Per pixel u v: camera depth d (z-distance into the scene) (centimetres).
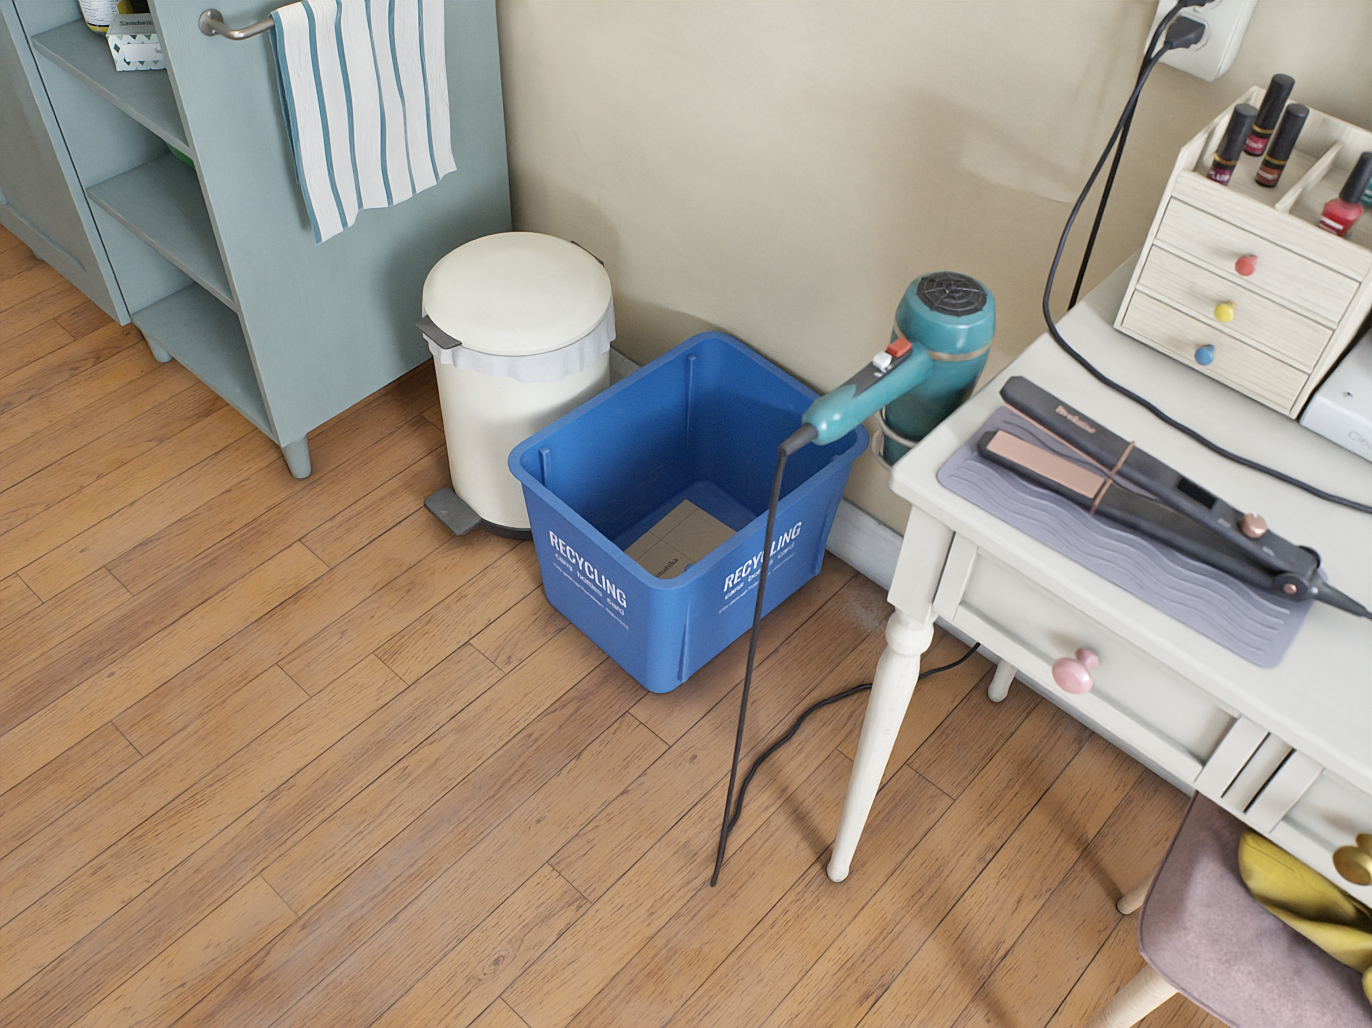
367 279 183.0
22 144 191.4
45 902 150.0
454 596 183.7
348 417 207.7
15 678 171.0
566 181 189.3
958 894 155.8
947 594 106.4
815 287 164.6
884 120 141.5
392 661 175.6
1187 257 103.7
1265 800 93.6
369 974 146.0
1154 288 107.4
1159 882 114.6
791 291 168.3
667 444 188.2
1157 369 109.7
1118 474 93.1
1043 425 94.5
